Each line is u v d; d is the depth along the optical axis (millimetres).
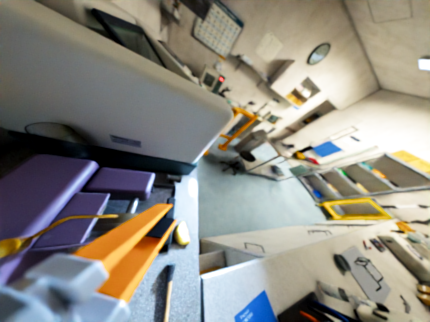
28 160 179
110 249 66
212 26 1638
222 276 336
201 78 1920
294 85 2228
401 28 1392
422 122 2066
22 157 315
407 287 723
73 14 172
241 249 623
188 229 381
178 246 337
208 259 658
